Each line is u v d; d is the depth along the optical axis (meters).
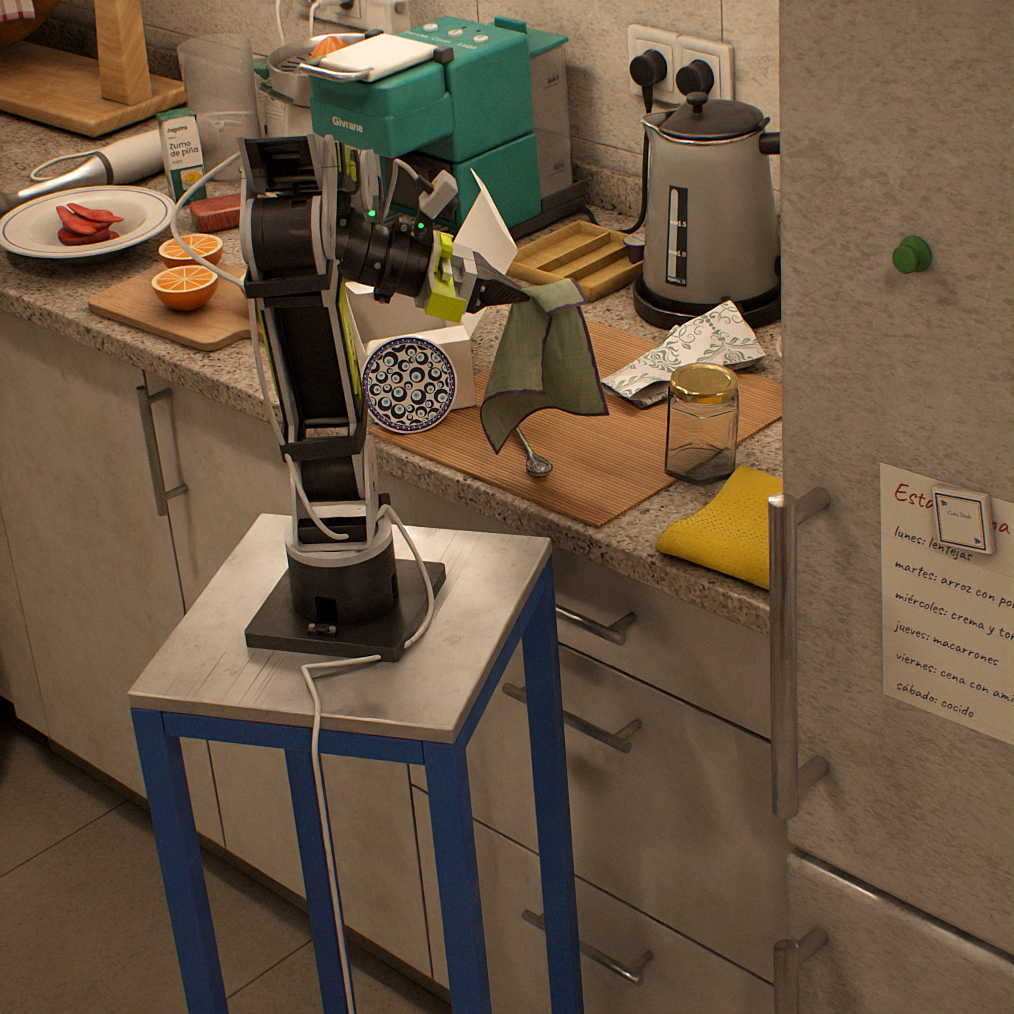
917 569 1.657
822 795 1.843
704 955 2.228
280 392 1.797
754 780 2.055
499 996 2.551
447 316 1.911
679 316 2.368
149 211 2.708
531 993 2.498
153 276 2.592
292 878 2.798
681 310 2.378
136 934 2.948
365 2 2.875
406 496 2.269
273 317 1.745
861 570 1.701
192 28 3.187
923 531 1.637
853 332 1.605
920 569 1.655
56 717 3.107
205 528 2.590
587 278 2.516
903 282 1.552
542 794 2.137
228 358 2.406
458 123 2.496
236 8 3.093
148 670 1.867
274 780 2.724
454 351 2.216
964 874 1.759
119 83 3.077
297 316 1.776
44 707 3.122
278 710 1.802
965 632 1.648
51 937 2.955
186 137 2.775
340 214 1.923
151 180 2.909
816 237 1.593
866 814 1.814
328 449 1.815
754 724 2.022
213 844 3.076
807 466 1.696
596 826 2.270
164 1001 2.828
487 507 2.109
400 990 2.814
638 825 2.216
